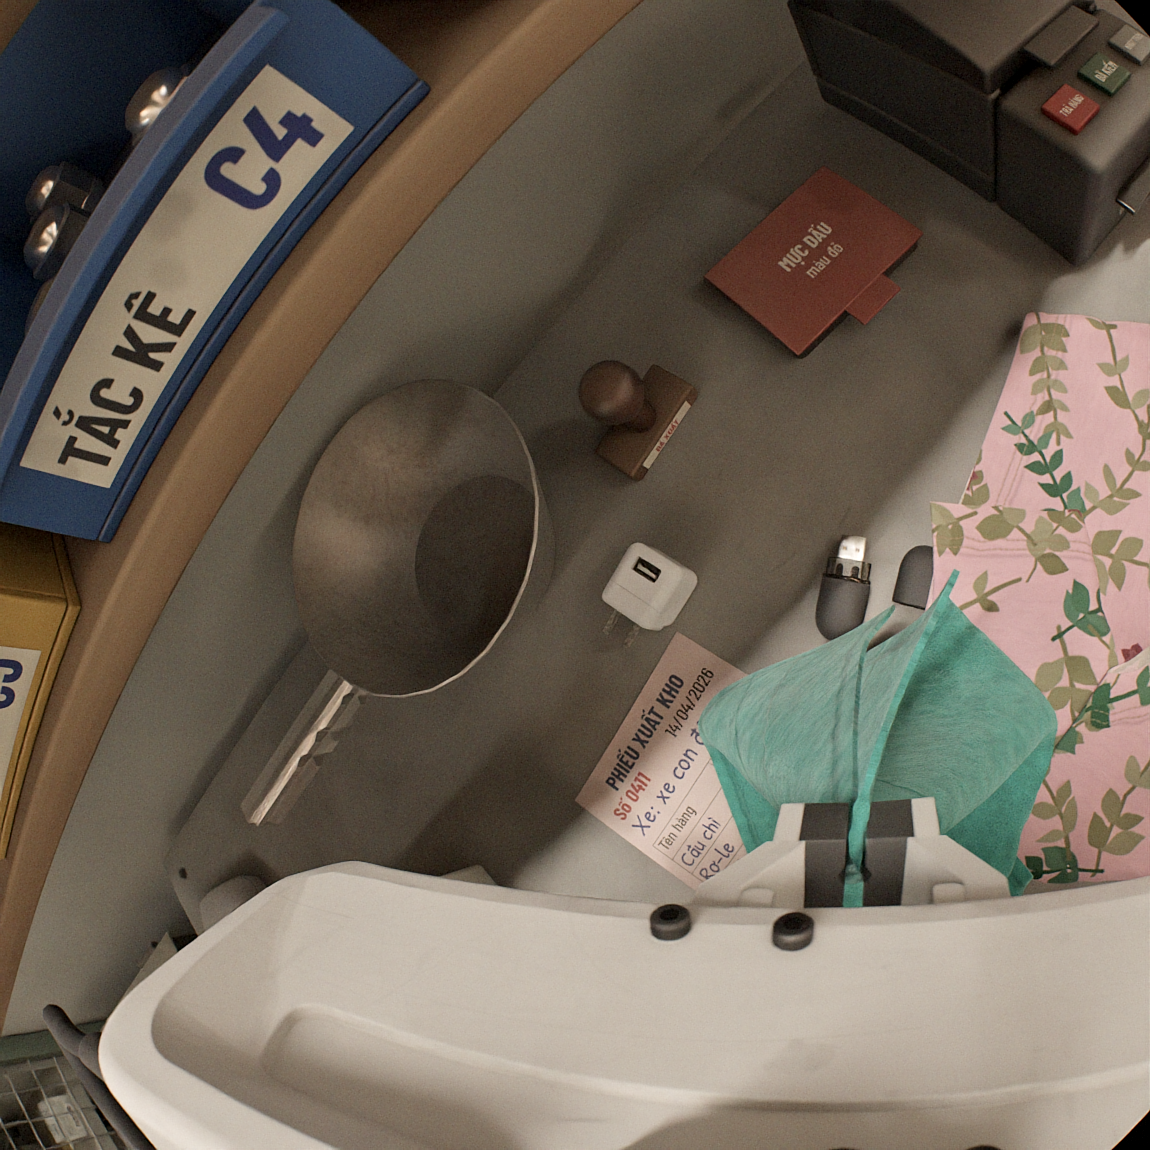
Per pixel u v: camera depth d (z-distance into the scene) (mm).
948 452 296
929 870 106
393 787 426
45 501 114
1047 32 181
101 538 131
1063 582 244
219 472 131
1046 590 248
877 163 325
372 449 397
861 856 122
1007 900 78
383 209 112
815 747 184
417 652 389
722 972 81
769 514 337
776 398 342
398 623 408
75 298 83
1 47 130
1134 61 167
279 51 82
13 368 92
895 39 226
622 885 345
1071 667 232
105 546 136
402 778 423
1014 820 237
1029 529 263
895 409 311
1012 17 184
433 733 416
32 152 165
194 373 120
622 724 358
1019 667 253
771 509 337
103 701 148
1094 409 256
